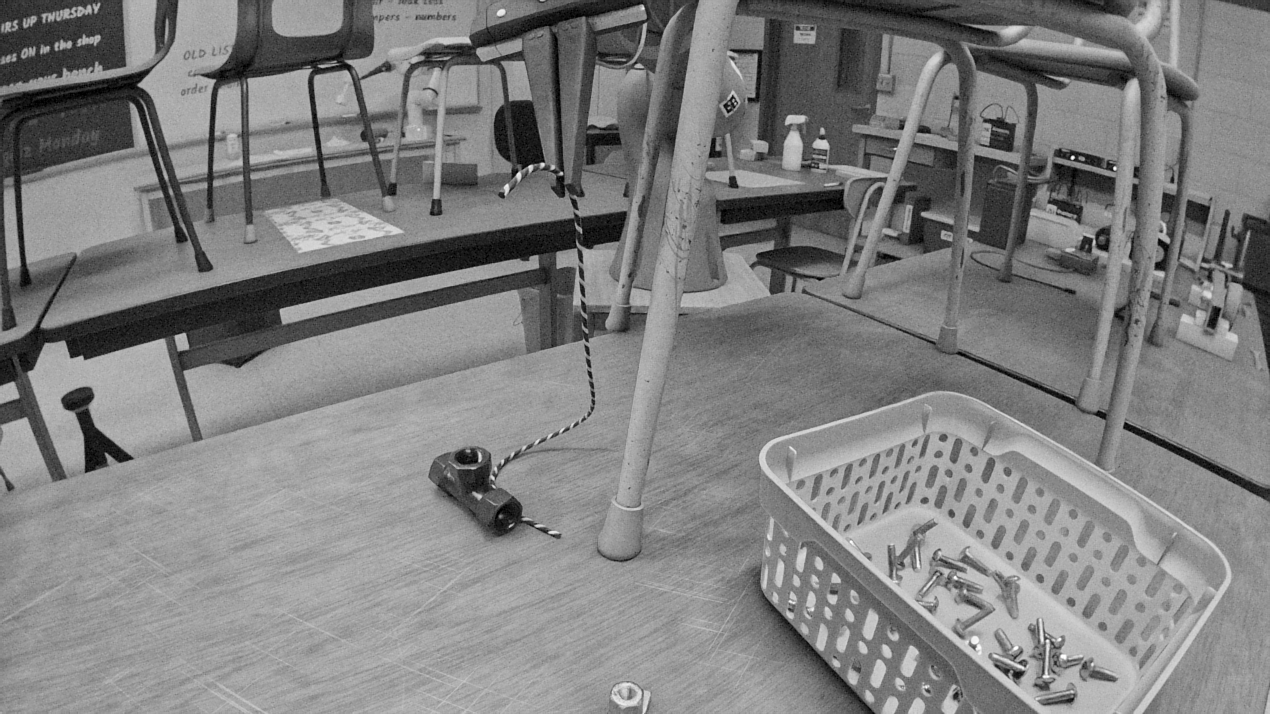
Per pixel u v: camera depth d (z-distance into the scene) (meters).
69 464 1.651
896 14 0.530
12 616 0.305
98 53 2.408
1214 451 0.539
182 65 2.742
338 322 1.655
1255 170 2.086
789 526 0.331
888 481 0.433
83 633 0.310
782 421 0.599
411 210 1.475
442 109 1.351
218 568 0.386
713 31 0.323
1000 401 0.645
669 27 0.588
